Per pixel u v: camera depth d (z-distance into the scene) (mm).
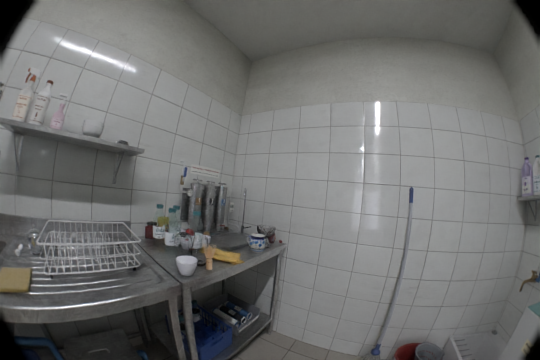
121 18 478
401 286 862
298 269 1233
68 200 479
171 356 730
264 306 1336
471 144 684
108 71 563
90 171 592
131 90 728
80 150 527
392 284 896
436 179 828
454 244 714
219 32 1207
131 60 665
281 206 1352
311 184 1253
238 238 1184
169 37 832
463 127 716
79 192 538
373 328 892
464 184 714
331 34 1159
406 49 912
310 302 1155
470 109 669
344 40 1184
